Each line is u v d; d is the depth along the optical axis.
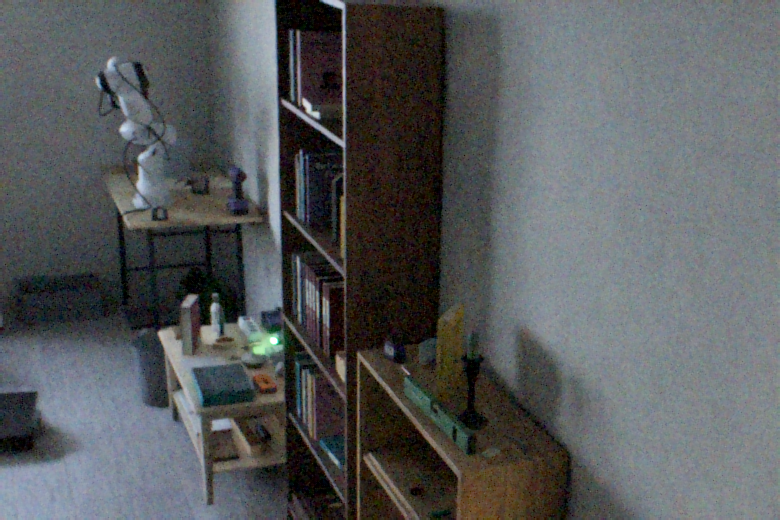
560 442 2.717
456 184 3.134
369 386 3.171
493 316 3.001
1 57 5.575
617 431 2.455
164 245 6.303
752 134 1.915
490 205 2.939
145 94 5.348
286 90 3.647
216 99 6.081
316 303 3.604
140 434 4.749
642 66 2.204
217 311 4.803
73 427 4.752
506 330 2.934
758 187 1.916
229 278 6.302
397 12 2.976
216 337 4.711
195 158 6.232
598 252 2.445
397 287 3.251
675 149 2.131
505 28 2.742
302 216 3.667
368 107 3.022
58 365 5.334
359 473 3.251
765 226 1.910
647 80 2.193
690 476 2.208
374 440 3.239
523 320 2.832
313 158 3.543
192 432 4.515
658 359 2.269
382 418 3.229
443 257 3.285
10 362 5.315
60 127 5.821
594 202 2.436
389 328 3.282
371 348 3.273
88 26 5.732
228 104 5.810
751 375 1.992
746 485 2.042
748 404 2.009
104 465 4.470
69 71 5.755
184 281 6.160
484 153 2.938
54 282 6.028
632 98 2.250
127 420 4.860
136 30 5.856
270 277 5.366
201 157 6.247
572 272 2.564
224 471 4.254
